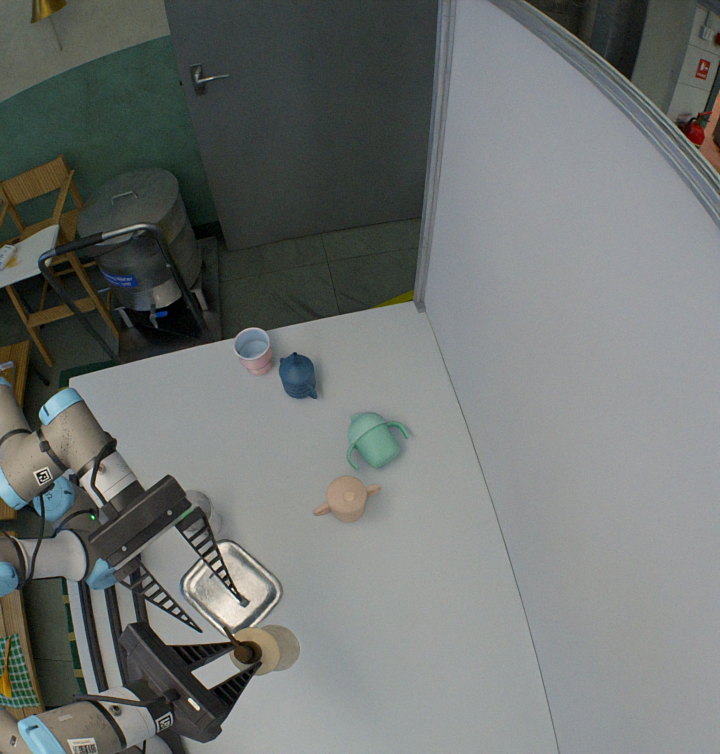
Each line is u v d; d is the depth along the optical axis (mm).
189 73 1567
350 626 903
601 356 513
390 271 2399
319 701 830
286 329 1215
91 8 1238
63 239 1696
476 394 985
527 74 481
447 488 1029
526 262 644
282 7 1410
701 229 308
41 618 1643
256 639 577
